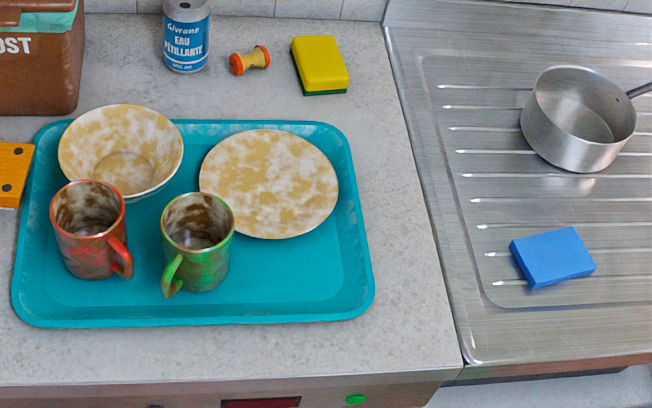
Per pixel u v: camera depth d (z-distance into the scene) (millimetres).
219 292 868
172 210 830
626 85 1237
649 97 1229
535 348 894
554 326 917
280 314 848
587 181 1085
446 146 1082
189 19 990
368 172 1020
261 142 999
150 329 832
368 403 956
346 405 952
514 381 1325
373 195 997
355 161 1028
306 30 1177
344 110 1083
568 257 965
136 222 908
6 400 824
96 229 885
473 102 1147
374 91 1117
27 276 831
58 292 835
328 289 894
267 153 996
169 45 1033
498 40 1241
